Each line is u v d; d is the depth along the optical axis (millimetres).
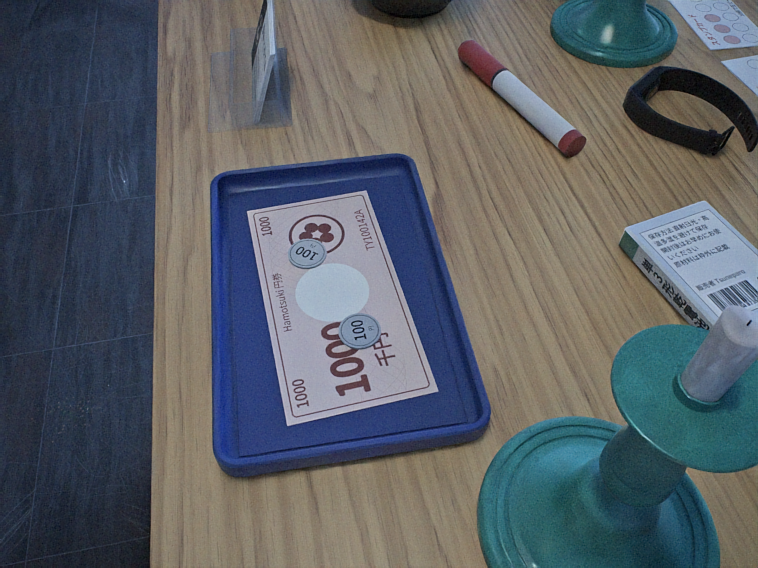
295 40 538
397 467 306
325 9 569
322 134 461
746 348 165
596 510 249
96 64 2103
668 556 266
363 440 310
